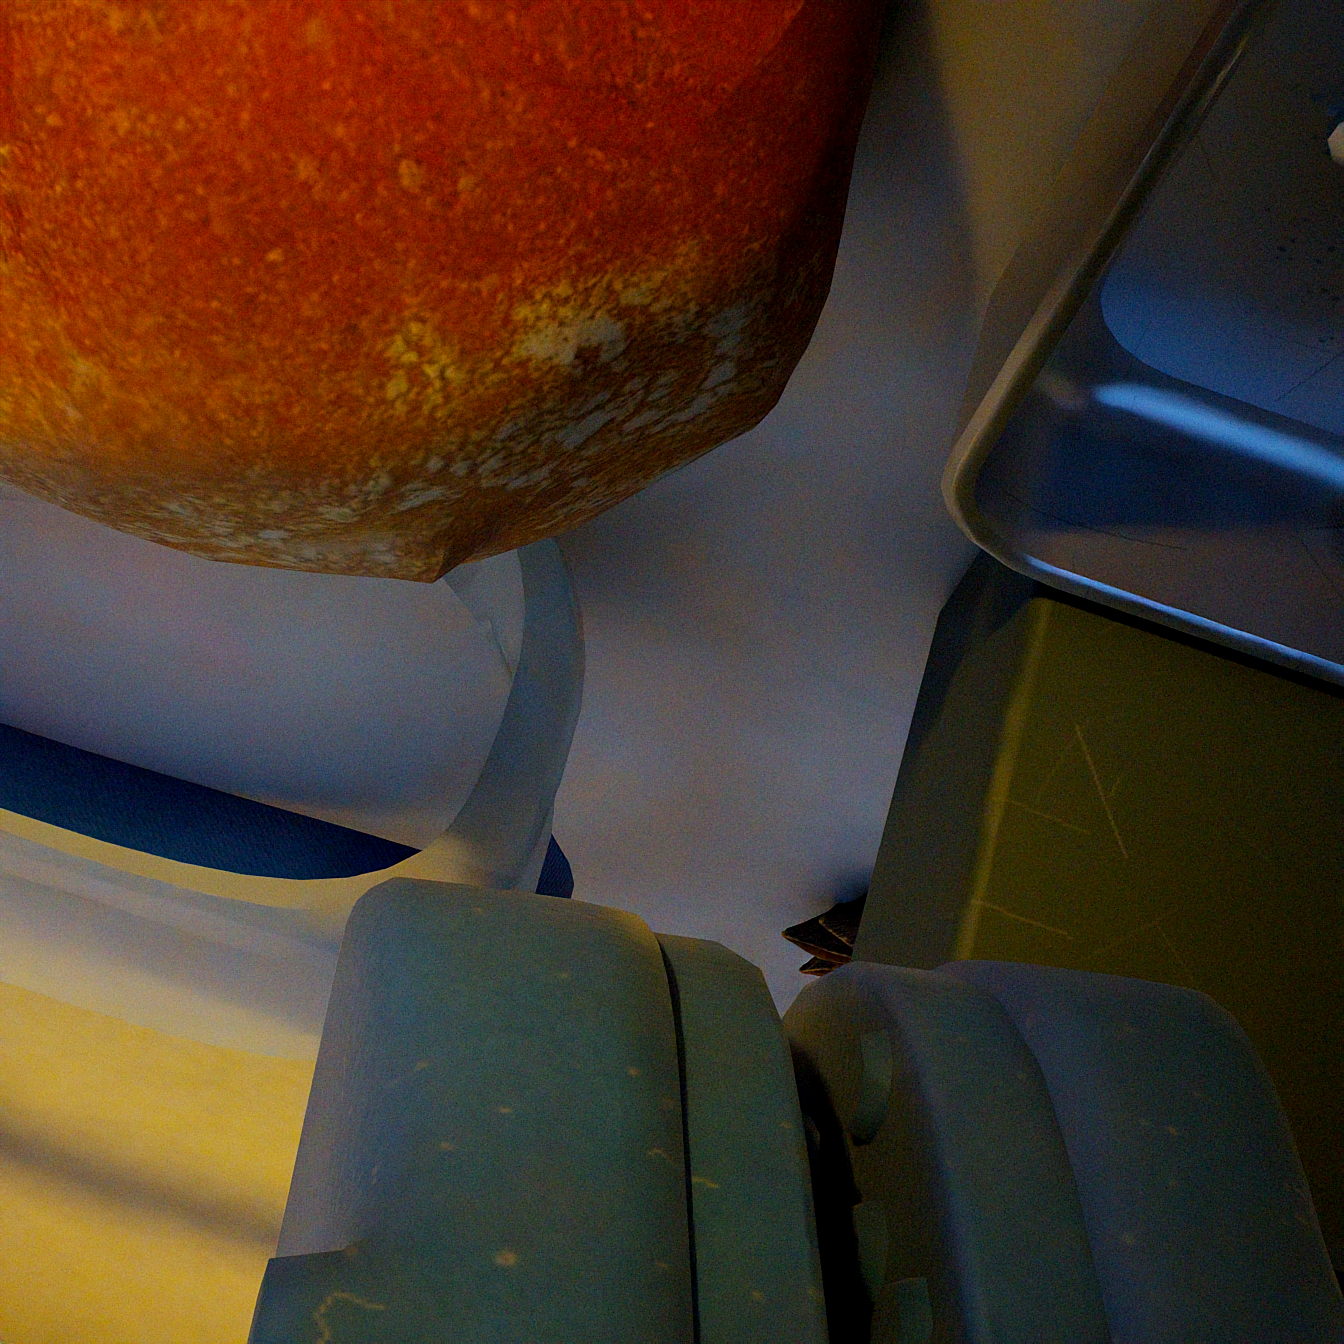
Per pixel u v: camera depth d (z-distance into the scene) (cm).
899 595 29.7
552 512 20.7
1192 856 23.2
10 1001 45.7
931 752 26.7
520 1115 5.8
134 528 20.4
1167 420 24.4
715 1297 5.6
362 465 18.5
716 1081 6.1
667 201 17.6
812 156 18.3
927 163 23.0
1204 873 23.1
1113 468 24.3
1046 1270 5.8
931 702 27.8
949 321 24.9
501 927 6.4
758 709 33.1
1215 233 22.2
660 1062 6.0
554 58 16.6
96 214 16.9
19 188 17.0
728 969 6.7
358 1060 6.2
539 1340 5.3
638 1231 5.6
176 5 16.0
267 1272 5.4
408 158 16.6
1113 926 22.7
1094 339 23.9
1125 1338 5.7
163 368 17.7
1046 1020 6.6
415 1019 6.1
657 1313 5.4
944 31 21.5
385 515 19.3
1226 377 23.9
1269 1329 5.8
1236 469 24.4
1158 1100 6.3
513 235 17.2
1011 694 23.7
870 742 33.0
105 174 16.7
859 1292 6.4
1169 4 19.1
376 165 16.6
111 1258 44.1
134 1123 45.2
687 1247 5.6
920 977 7.1
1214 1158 6.2
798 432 27.3
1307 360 23.4
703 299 18.4
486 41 16.4
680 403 19.8
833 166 18.7
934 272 24.3
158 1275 44.1
